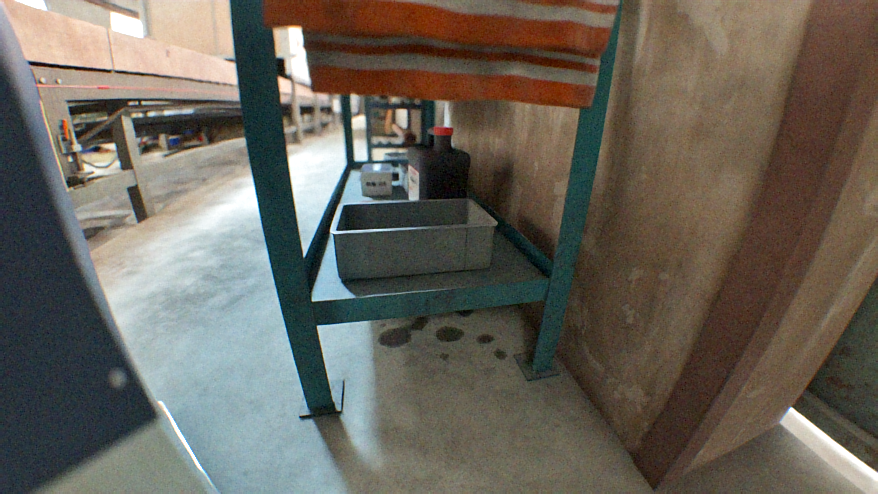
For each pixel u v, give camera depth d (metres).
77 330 0.115
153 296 0.855
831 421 0.444
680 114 0.375
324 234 0.831
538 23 0.294
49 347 0.105
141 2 3.353
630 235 0.481
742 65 0.289
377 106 2.077
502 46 0.292
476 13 0.276
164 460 0.157
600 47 0.312
